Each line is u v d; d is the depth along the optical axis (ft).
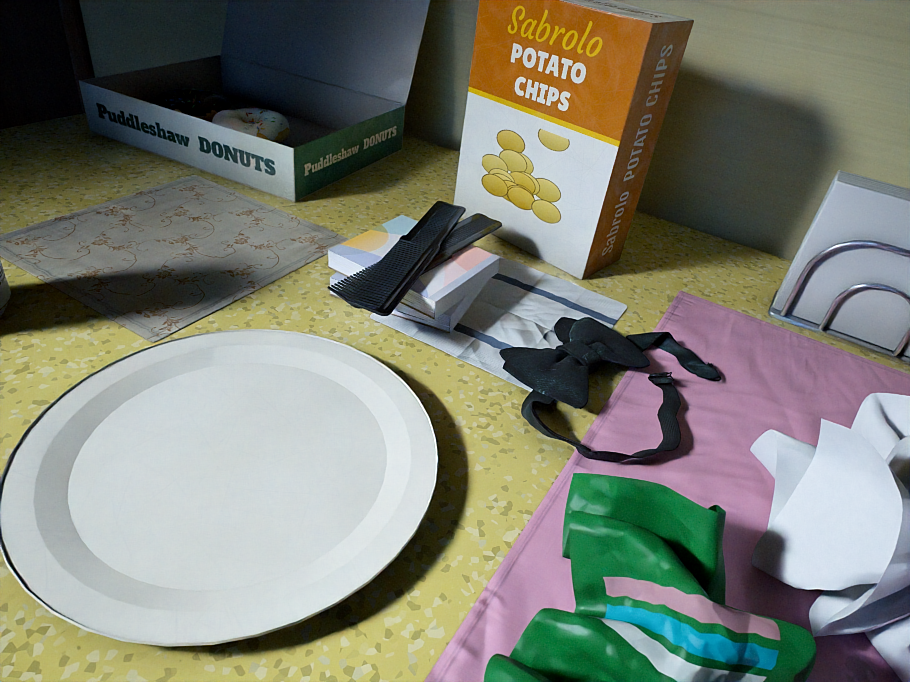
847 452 0.958
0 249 1.671
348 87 2.638
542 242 1.971
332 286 1.501
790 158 2.144
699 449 1.361
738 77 2.115
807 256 1.777
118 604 0.898
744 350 1.704
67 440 1.140
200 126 2.144
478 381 1.464
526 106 1.829
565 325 1.672
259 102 2.875
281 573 0.988
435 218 1.849
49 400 1.253
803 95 2.042
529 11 1.712
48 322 1.451
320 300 1.660
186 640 0.866
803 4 1.936
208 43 3.316
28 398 1.251
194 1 3.233
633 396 1.483
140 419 1.219
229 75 2.877
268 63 2.764
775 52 2.029
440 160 2.620
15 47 6.220
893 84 1.910
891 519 0.915
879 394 1.266
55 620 0.905
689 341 1.708
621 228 1.950
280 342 1.434
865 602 0.888
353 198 2.208
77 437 1.154
